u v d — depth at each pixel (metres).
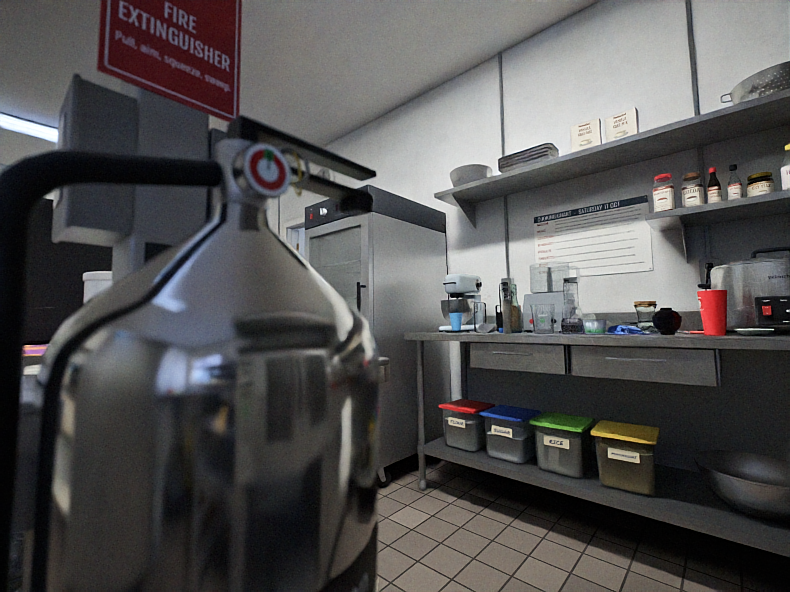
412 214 2.444
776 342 1.154
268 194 0.213
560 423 1.693
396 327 2.255
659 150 1.801
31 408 0.311
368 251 2.121
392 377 2.200
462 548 1.553
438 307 2.599
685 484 1.566
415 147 3.009
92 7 2.136
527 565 1.440
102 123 0.283
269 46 2.454
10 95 2.936
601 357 1.491
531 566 1.434
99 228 0.278
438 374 2.549
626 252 1.977
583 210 2.131
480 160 2.602
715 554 1.492
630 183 1.985
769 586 1.310
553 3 2.150
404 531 1.685
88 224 0.273
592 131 1.919
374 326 2.114
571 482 1.600
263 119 3.328
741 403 1.654
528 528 1.696
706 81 1.794
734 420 1.667
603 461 1.554
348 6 2.152
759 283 1.298
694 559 1.462
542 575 1.382
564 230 2.195
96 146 0.280
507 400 2.381
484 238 2.550
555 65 2.285
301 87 2.885
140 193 0.303
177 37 0.330
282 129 3.504
